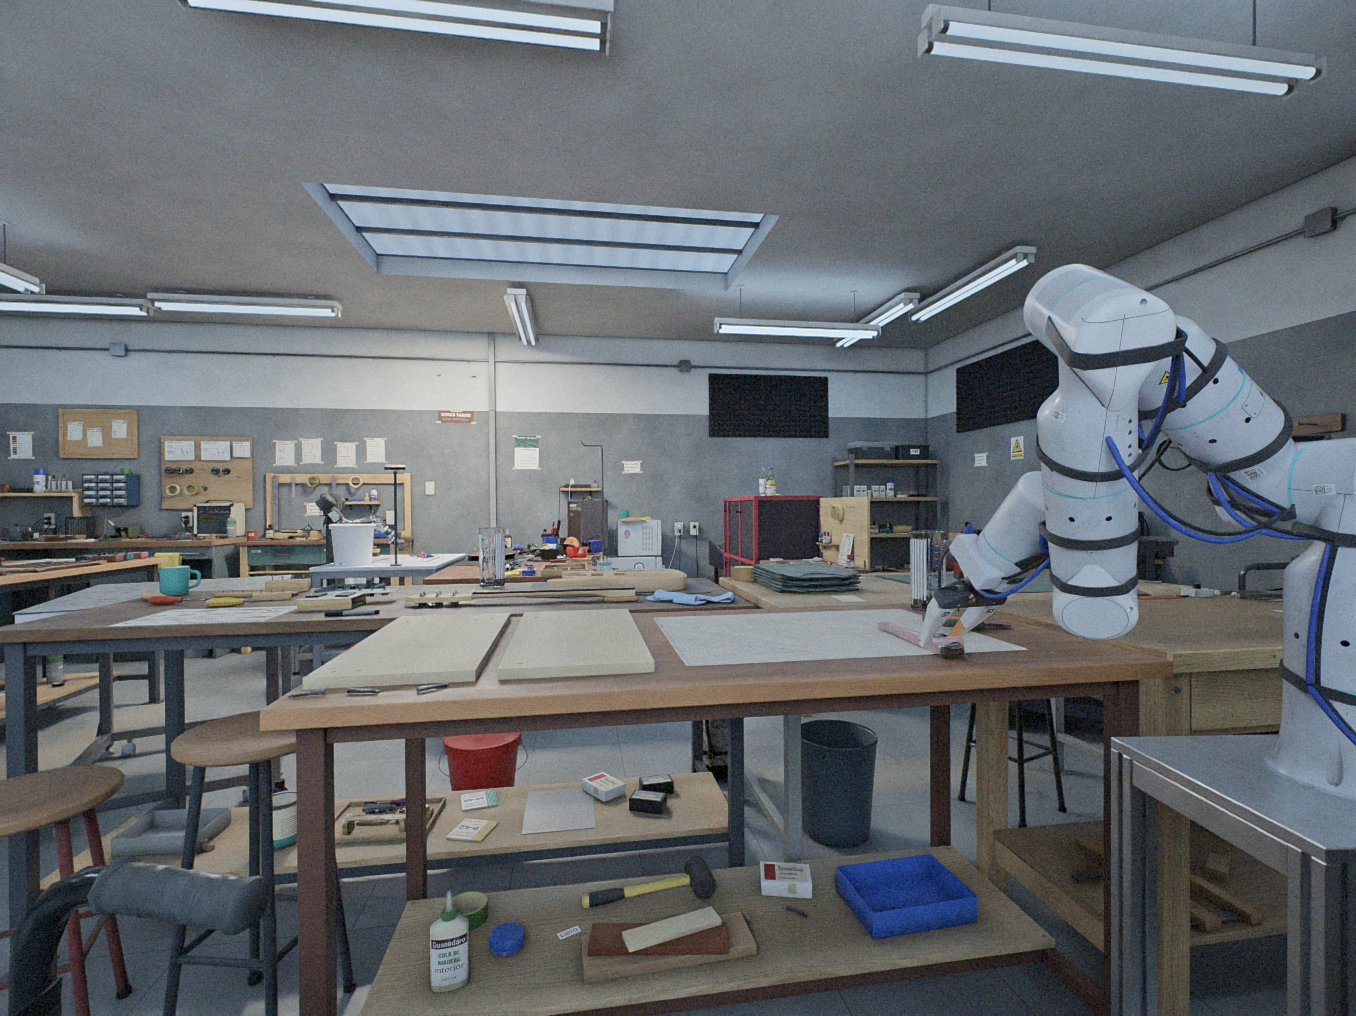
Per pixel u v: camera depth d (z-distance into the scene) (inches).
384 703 35.71
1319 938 24.84
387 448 216.08
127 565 132.96
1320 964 24.81
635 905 58.26
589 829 72.03
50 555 200.15
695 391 233.12
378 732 37.35
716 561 217.37
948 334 227.17
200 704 142.85
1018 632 54.13
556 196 124.13
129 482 199.20
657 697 38.11
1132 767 34.89
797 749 69.81
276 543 192.86
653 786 80.25
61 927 15.29
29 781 52.98
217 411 207.50
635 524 209.70
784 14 78.49
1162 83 91.92
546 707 37.05
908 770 104.76
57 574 114.99
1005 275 155.37
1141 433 32.14
